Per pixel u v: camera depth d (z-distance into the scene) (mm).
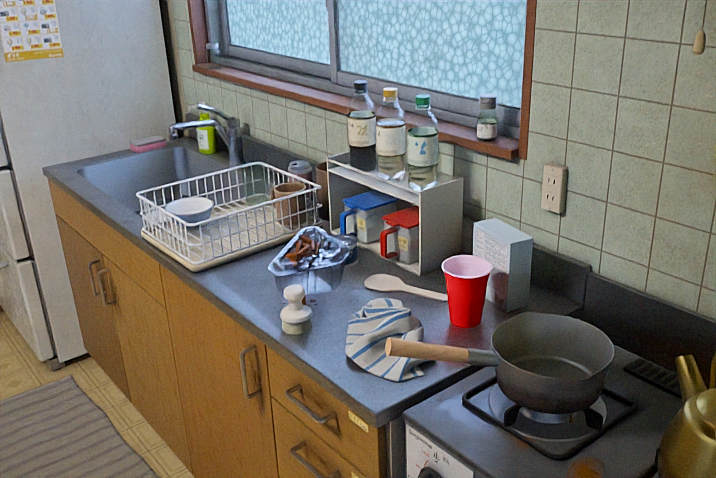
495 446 1072
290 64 2249
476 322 1382
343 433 1275
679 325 1294
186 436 2013
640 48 1220
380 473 1218
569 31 1320
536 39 1382
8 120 2365
